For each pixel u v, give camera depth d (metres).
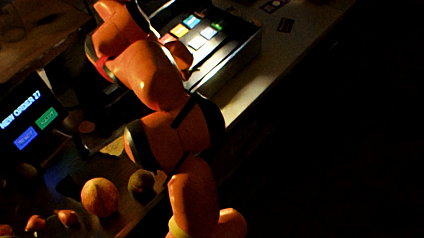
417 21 3.156
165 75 0.872
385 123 2.704
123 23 1.082
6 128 1.359
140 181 1.351
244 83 1.644
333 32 1.928
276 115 2.065
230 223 1.130
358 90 2.846
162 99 0.891
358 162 2.567
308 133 2.473
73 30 1.483
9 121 1.361
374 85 2.863
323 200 2.449
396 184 2.484
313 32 1.770
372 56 2.821
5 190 1.443
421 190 2.459
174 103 0.902
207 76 1.524
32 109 1.407
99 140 1.533
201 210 0.960
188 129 0.893
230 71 1.613
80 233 1.354
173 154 0.907
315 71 2.014
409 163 2.551
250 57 1.675
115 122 1.524
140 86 0.885
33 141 1.433
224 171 1.930
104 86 1.483
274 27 1.793
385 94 2.821
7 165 1.493
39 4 1.559
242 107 1.585
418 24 3.139
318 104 2.344
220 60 1.555
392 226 2.354
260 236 2.352
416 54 2.991
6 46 1.455
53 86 1.594
